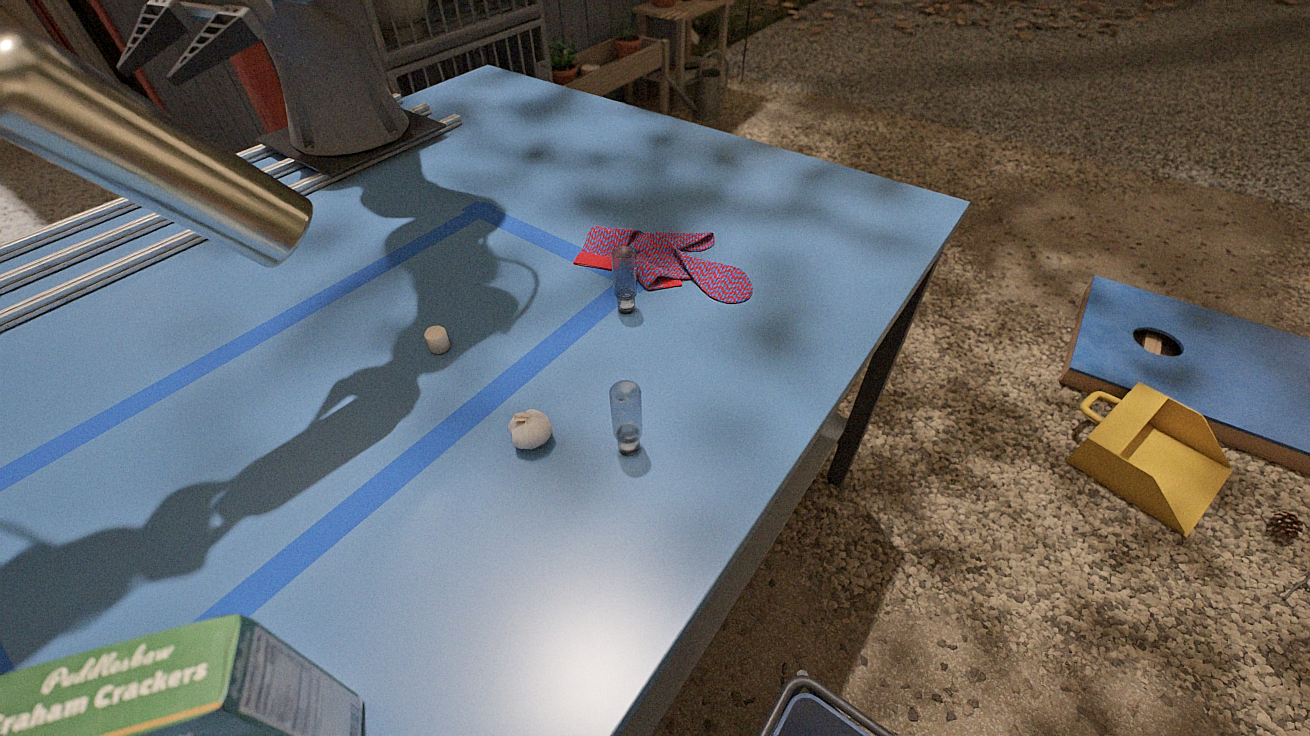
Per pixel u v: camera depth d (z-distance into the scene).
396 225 1.021
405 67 1.992
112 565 0.583
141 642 0.338
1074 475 1.699
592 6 3.152
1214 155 3.066
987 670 1.334
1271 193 2.789
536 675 0.506
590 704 0.489
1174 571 1.494
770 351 0.784
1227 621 1.408
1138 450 1.750
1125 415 1.697
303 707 0.392
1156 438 1.780
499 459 0.667
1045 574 1.493
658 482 0.642
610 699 0.492
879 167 3.043
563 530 0.603
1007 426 1.830
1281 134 3.236
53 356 0.799
